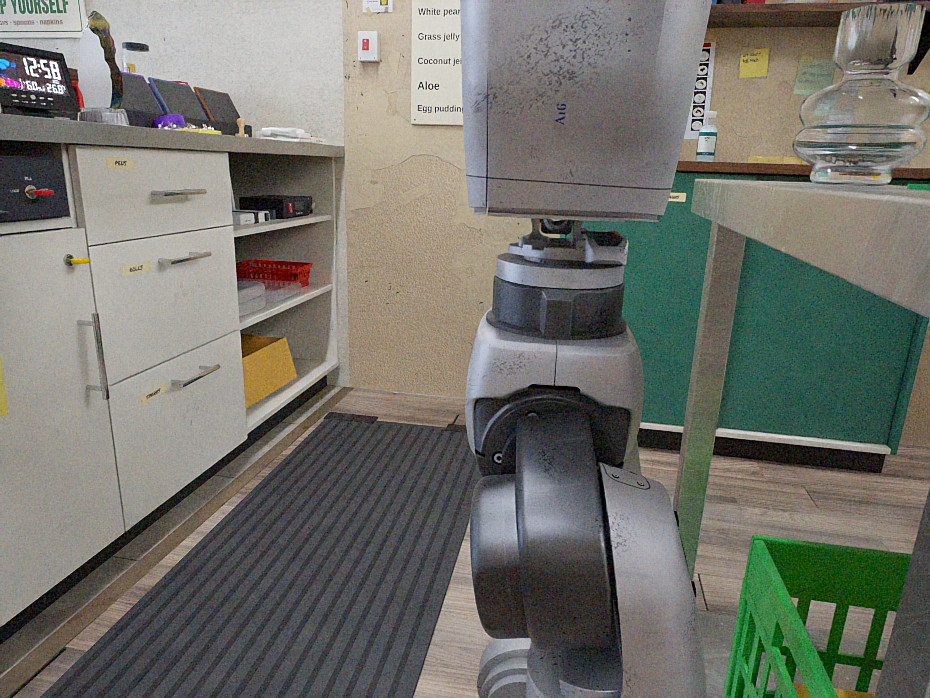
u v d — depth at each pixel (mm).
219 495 1681
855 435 1911
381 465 1872
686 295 1882
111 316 1254
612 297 401
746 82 1968
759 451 1997
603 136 324
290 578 1353
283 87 2263
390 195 2289
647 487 336
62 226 1144
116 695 1046
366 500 1675
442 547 1479
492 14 303
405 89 2179
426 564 1416
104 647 1145
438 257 2315
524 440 363
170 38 2298
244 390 1932
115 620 1222
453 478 1809
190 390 1530
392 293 2388
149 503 1416
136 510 1376
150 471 1410
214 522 1561
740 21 1854
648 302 1910
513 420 392
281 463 1864
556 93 312
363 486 1747
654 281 1890
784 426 1947
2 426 1037
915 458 2053
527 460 346
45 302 1098
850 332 1837
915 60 1832
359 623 1226
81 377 1192
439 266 2323
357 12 2144
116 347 1275
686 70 312
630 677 313
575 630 314
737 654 806
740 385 1940
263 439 2031
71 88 1199
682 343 1922
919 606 274
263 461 1878
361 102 2220
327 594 1307
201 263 1529
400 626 1223
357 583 1344
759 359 1908
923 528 276
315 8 2169
